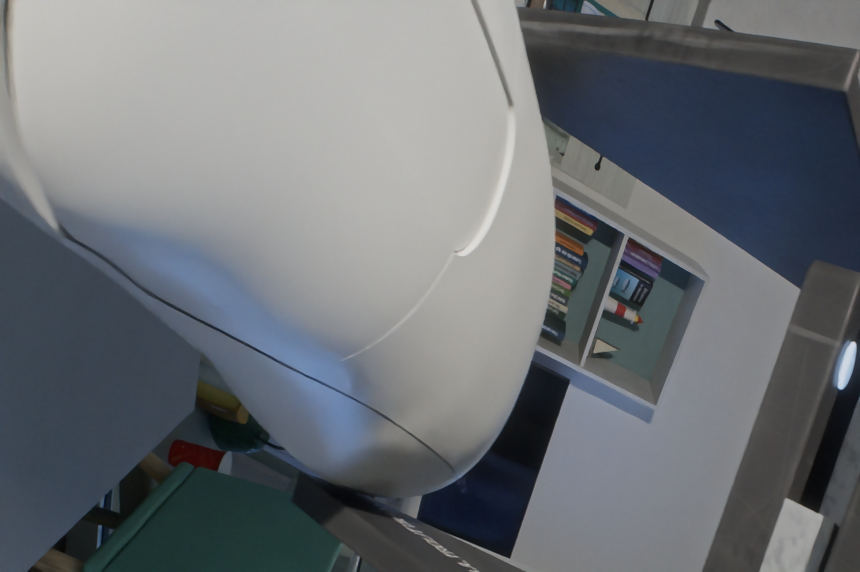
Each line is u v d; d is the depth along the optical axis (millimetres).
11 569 417
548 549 3697
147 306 63
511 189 85
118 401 494
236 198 53
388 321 74
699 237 3086
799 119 85
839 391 85
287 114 53
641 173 122
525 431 3268
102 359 457
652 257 2934
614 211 2994
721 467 3608
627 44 90
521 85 83
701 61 85
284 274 61
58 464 438
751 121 90
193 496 1154
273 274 60
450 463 108
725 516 83
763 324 3299
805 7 2453
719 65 83
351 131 58
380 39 59
